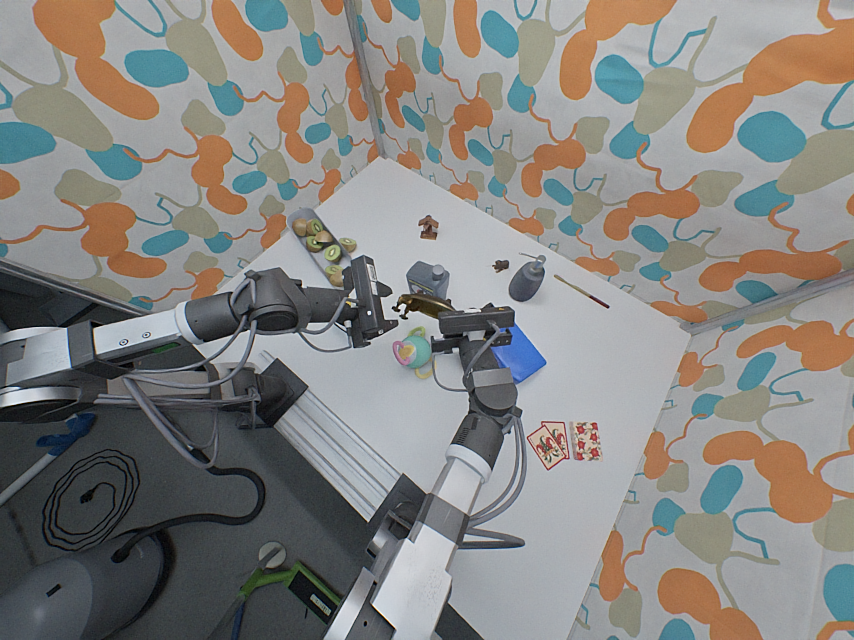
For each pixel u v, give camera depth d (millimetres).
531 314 798
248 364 582
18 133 413
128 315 1687
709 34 380
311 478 1349
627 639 439
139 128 510
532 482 634
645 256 697
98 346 296
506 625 539
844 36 322
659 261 683
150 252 635
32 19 373
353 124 882
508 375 365
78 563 956
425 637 206
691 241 600
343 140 886
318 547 1244
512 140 681
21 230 467
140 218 586
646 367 737
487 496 623
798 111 382
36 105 412
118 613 1000
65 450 1397
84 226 525
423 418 687
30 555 1232
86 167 486
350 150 932
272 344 762
